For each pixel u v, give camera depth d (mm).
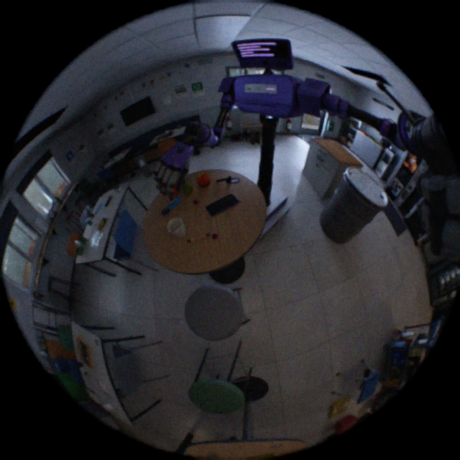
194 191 719
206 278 1490
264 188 1338
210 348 1063
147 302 1356
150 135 2773
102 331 1045
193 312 655
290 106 517
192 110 2531
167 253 538
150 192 2448
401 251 1173
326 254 1469
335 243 1524
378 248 1343
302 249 1550
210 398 336
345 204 1123
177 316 1269
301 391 595
